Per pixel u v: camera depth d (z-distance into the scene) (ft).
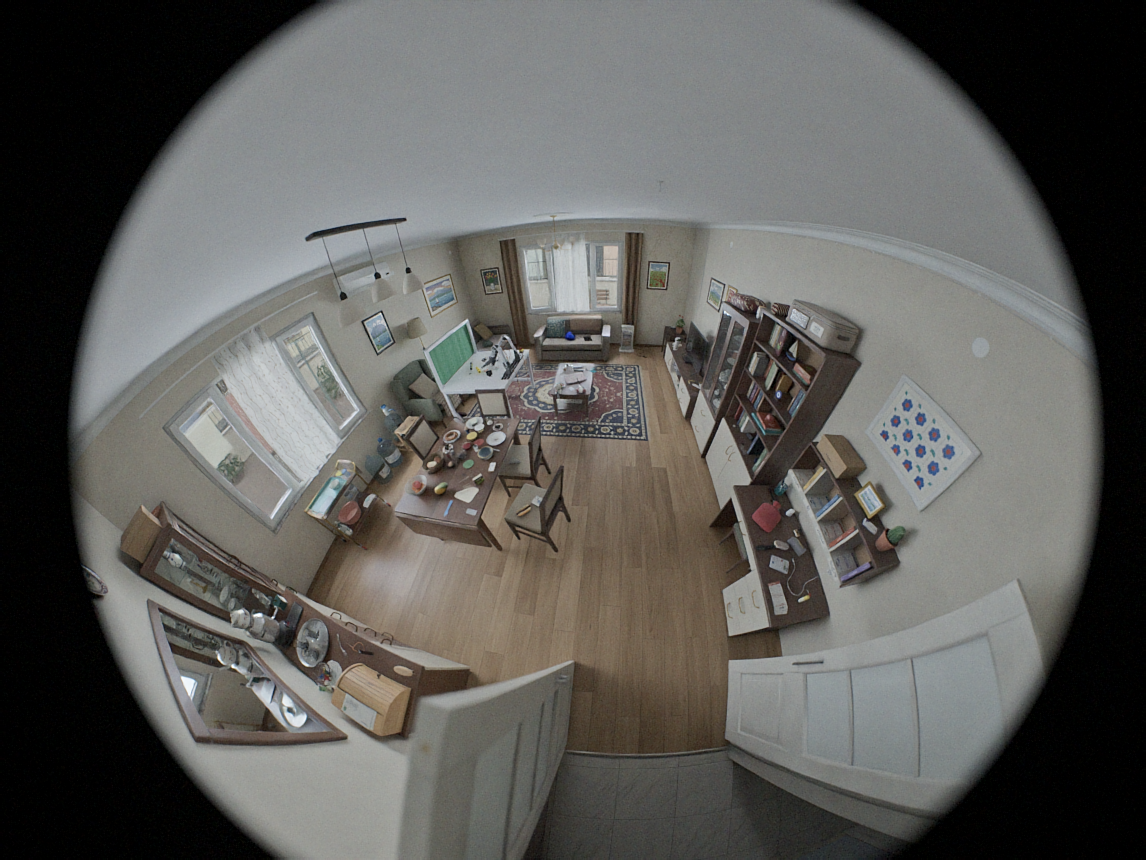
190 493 2.225
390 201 2.301
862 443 3.645
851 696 1.524
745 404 7.300
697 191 3.626
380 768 1.287
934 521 1.873
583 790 3.027
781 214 3.884
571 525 8.495
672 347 14.969
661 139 1.501
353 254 5.988
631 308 16.588
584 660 5.520
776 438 6.158
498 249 14.478
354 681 2.520
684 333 15.965
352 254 5.887
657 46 0.349
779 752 2.015
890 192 0.813
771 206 3.419
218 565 2.105
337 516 7.843
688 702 4.510
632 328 16.917
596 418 12.611
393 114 0.592
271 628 2.523
